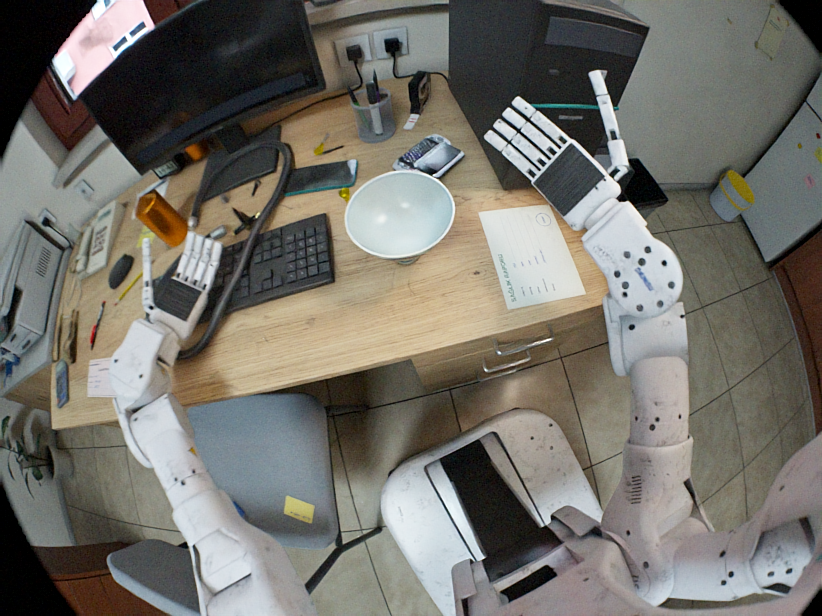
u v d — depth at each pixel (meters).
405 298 0.487
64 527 0.679
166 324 0.373
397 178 0.433
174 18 0.214
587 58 0.285
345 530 1.001
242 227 0.530
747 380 1.130
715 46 0.528
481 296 0.486
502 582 0.320
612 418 1.119
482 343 0.597
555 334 0.712
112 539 0.838
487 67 0.413
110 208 0.540
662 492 0.259
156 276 0.516
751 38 0.399
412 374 1.192
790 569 0.070
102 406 0.420
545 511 0.692
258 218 0.501
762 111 0.785
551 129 0.325
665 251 0.252
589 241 0.301
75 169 0.422
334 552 0.604
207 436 0.676
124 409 0.279
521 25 0.270
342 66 0.619
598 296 0.485
